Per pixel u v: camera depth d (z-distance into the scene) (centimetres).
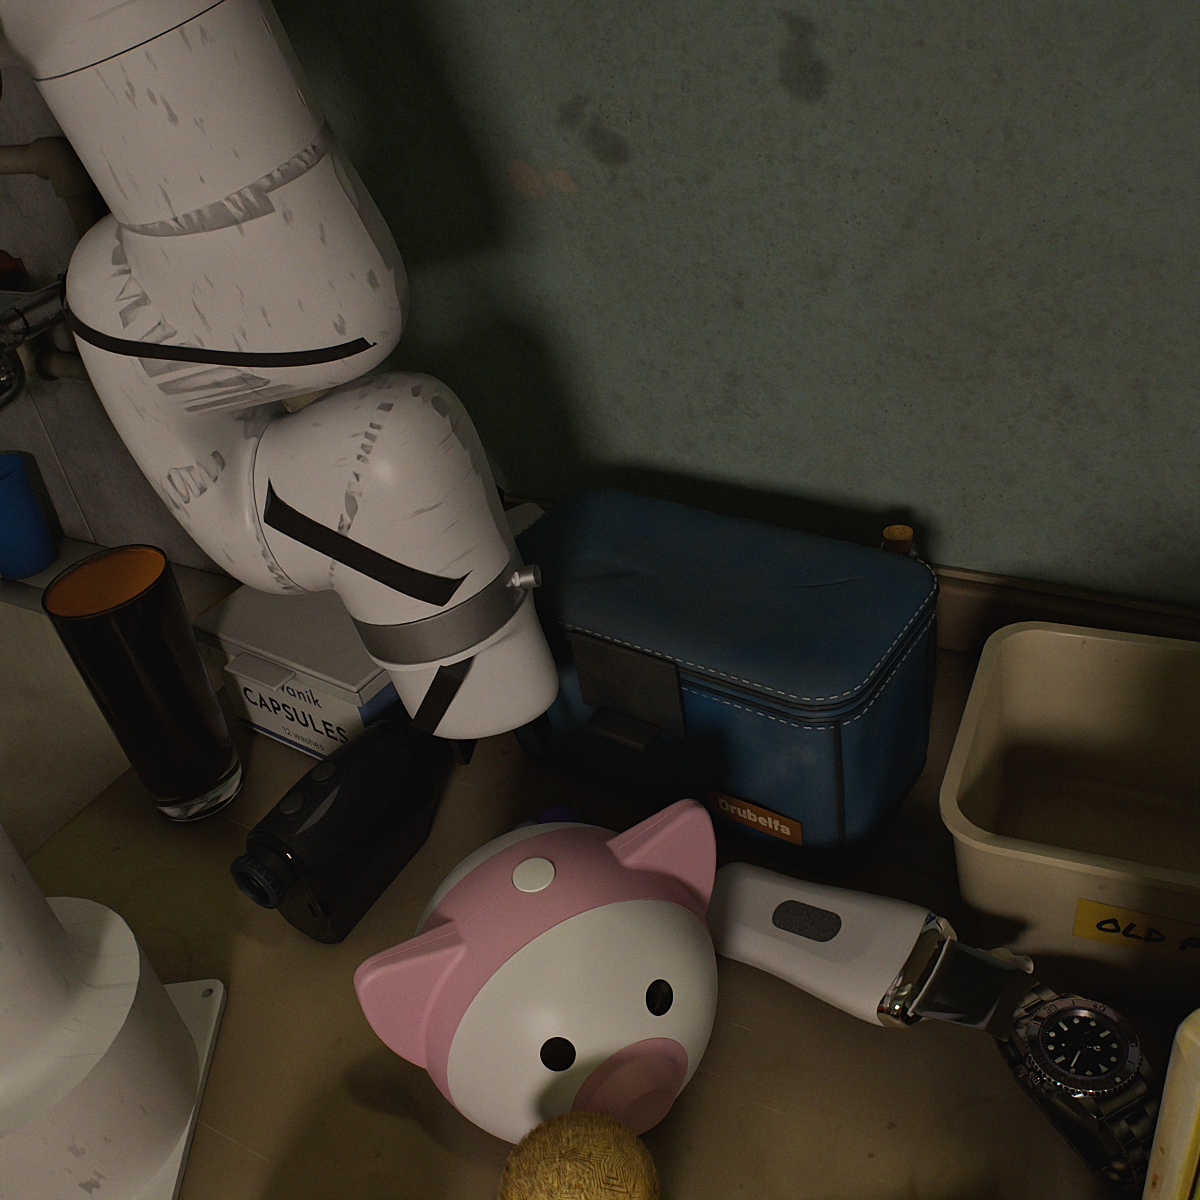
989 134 52.1
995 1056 46.1
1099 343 54.8
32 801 108.3
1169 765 53.9
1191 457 55.4
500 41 62.1
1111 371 55.2
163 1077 47.1
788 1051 47.9
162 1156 47.0
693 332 66.1
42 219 89.5
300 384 41.4
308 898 53.2
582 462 75.8
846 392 63.2
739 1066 47.6
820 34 53.5
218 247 37.2
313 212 38.0
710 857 45.1
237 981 55.3
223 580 102.9
